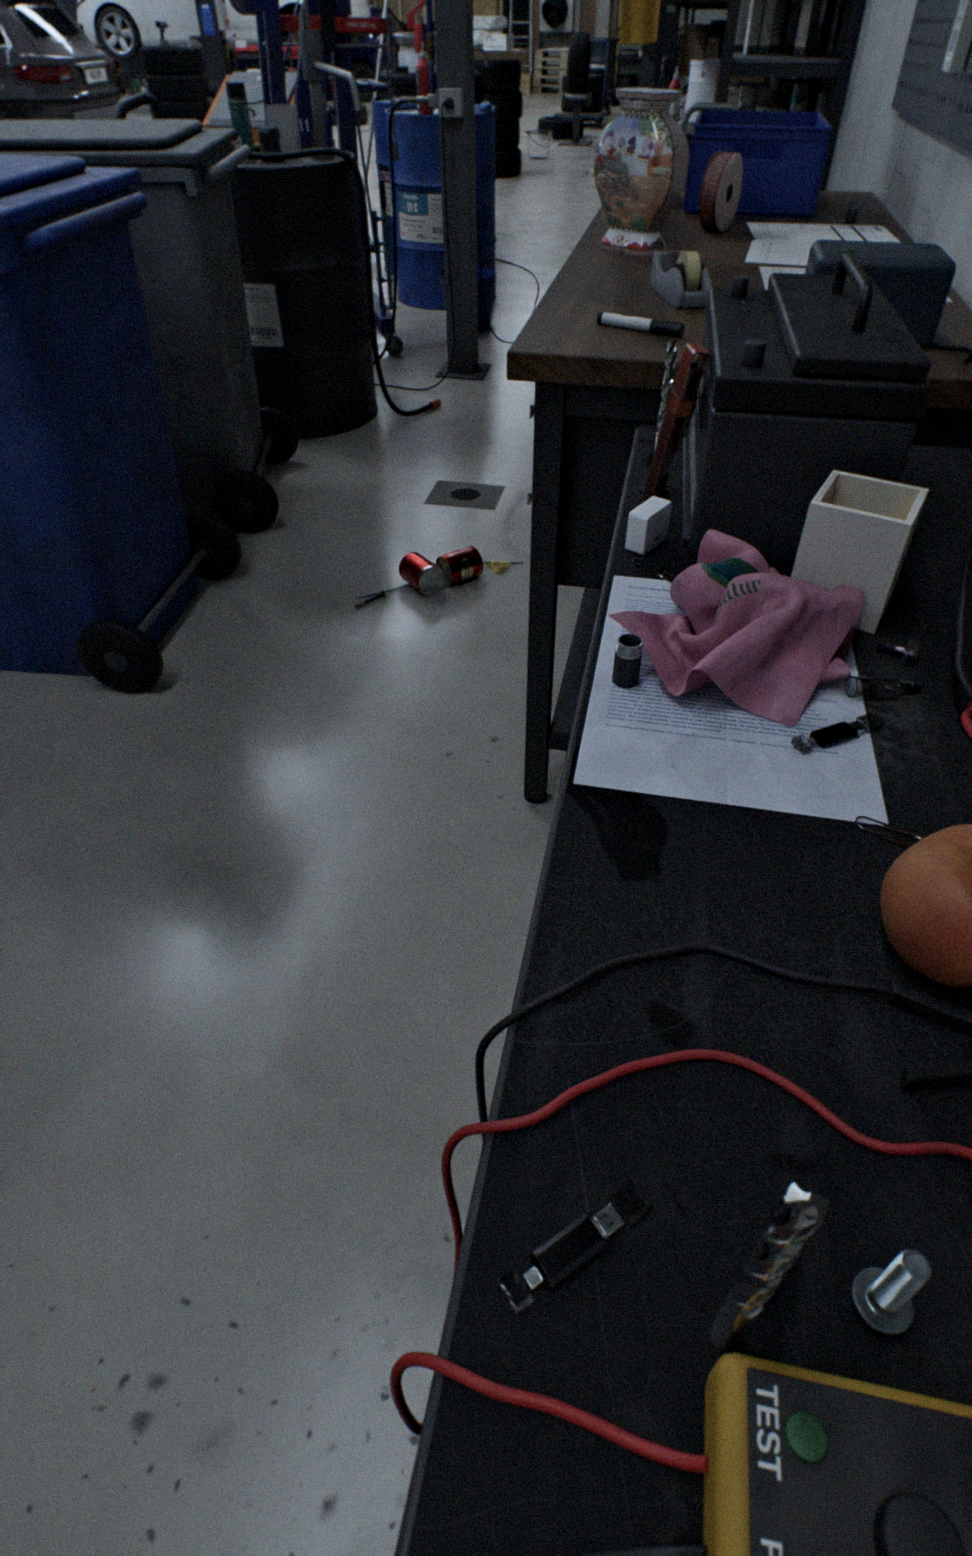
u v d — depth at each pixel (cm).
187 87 990.7
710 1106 41.3
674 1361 33.5
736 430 74.4
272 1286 110.6
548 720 163.2
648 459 101.5
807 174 189.5
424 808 177.3
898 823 55.8
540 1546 29.4
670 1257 36.3
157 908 157.3
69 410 172.6
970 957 42.2
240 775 184.9
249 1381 102.9
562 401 123.1
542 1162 39.3
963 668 62.8
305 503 287.8
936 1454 28.3
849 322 77.3
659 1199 38.0
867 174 238.2
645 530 81.4
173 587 224.1
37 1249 113.8
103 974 146.5
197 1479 96.0
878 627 73.7
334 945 151.1
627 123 152.1
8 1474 96.3
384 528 274.0
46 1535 92.4
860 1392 29.7
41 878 162.7
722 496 78.5
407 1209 117.8
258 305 300.4
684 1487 30.6
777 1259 26.4
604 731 62.8
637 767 59.8
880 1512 26.8
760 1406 29.3
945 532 87.3
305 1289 110.3
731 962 47.6
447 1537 29.6
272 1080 132.0
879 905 50.6
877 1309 33.7
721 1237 36.9
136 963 148.2
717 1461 28.7
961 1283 35.5
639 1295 35.2
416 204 445.5
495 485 299.1
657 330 123.1
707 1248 36.5
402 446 326.1
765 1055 43.3
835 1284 35.5
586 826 55.5
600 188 160.5
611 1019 44.9
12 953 149.7
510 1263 36.1
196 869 164.5
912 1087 41.6
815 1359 33.5
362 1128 126.3
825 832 55.2
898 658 70.1
